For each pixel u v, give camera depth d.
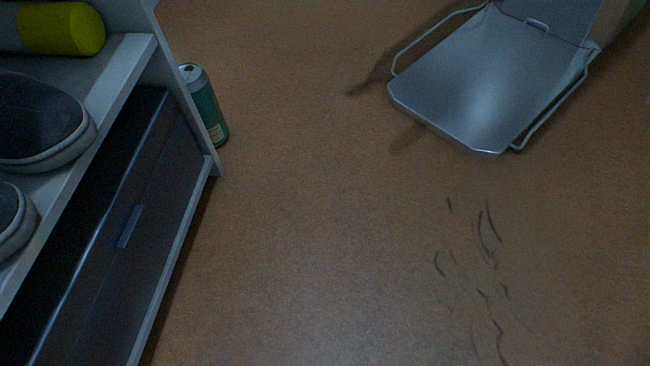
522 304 0.629
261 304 0.653
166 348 0.625
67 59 0.515
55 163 0.402
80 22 0.480
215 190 0.778
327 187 0.767
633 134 0.792
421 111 0.828
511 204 0.724
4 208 0.344
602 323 0.607
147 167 0.557
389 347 0.607
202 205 0.761
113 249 0.502
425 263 0.674
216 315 0.648
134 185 0.532
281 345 0.617
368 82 0.912
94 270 0.471
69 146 0.398
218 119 0.785
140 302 0.569
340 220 0.727
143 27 0.529
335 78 0.925
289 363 0.603
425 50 0.958
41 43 0.485
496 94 0.841
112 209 0.493
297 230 0.721
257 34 1.028
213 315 0.648
